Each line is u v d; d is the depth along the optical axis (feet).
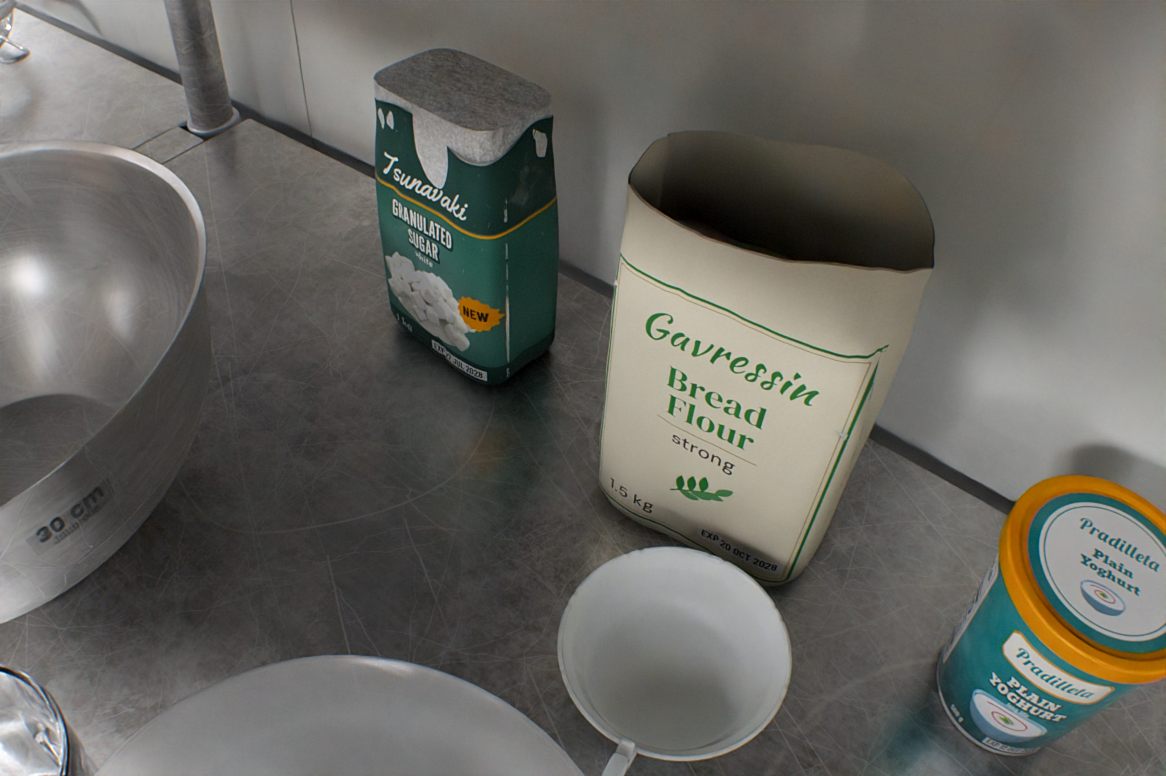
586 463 1.602
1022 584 1.024
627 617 1.308
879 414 1.758
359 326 1.821
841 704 1.299
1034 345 1.436
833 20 1.326
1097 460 1.477
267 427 1.623
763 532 1.323
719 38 1.478
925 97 1.307
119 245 1.593
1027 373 1.477
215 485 1.525
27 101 2.495
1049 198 1.270
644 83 1.638
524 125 1.354
